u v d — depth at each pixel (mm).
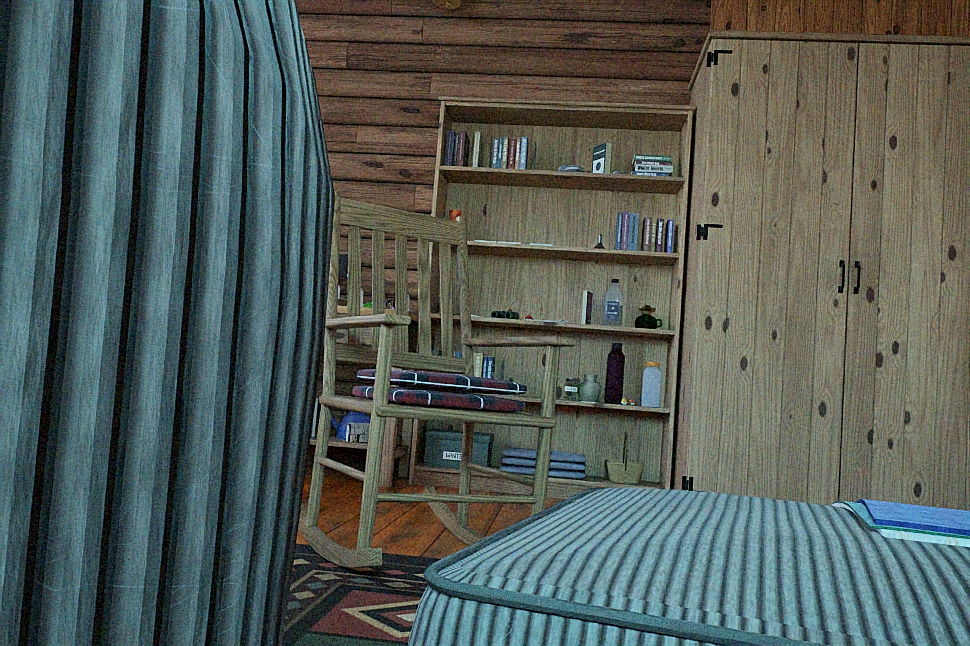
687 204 3855
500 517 3024
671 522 567
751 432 3260
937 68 3301
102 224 85
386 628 1574
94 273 84
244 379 108
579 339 3970
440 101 3899
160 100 93
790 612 396
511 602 411
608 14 4149
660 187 3871
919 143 3284
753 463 3249
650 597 412
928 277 3235
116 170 87
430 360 2519
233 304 105
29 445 77
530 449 3838
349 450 4096
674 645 385
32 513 78
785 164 3336
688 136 3737
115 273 87
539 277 4018
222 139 103
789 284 3293
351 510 2919
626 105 3768
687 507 648
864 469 3200
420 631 433
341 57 4283
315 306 134
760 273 3310
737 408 3274
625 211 3774
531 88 4156
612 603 408
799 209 3314
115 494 88
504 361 3916
